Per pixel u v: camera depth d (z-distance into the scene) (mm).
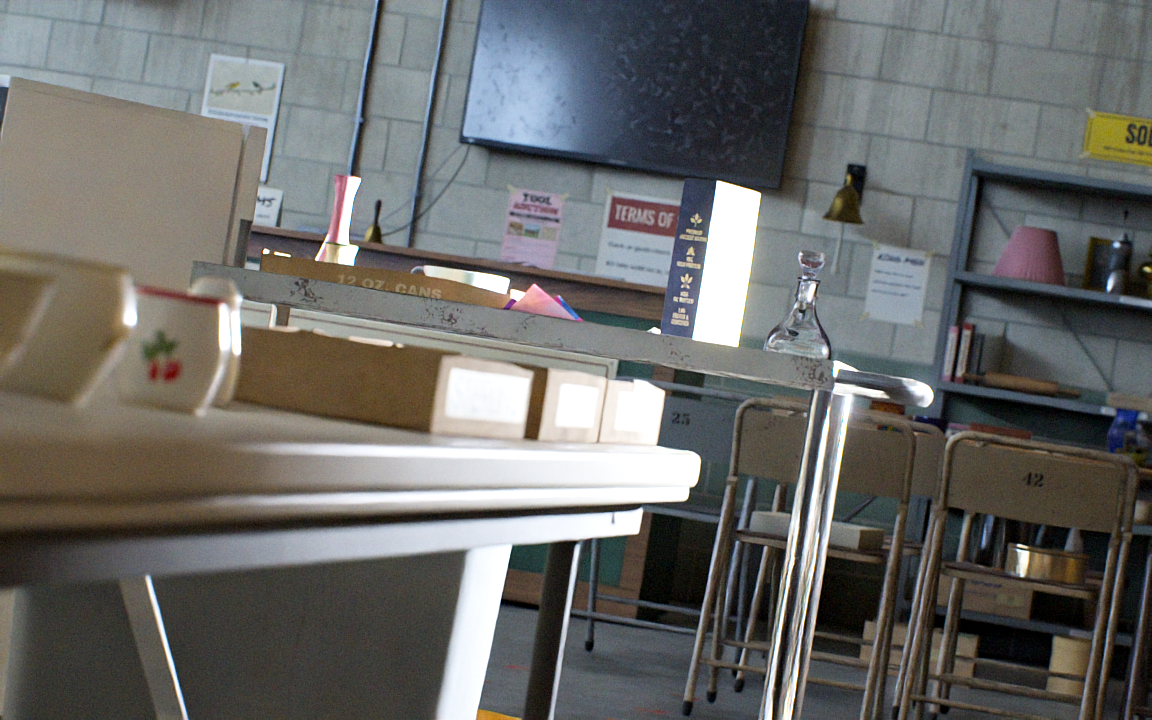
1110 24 12410
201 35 13097
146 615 2720
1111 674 12310
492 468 2150
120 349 1678
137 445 1461
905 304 12520
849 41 12597
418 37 12924
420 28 12924
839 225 12580
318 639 3195
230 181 6260
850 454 8328
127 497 1476
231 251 6279
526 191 12817
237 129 6259
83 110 6009
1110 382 12366
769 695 3737
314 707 3196
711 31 12613
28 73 13229
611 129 12674
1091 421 12372
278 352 2201
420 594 3176
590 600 9618
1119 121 12387
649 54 12656
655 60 12651
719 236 3866
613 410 2765
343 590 3189
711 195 3852
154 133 6125
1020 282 12083
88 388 1678
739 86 12585
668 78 12639
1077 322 12394
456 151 12878
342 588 3190
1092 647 8167
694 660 8276
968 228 12450
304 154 12996
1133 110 12383
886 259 12539
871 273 12548
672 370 10896
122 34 13159
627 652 9884
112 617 3236
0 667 6013
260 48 13048
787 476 8390
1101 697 8980
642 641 10389
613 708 8158
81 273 1654
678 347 3756
